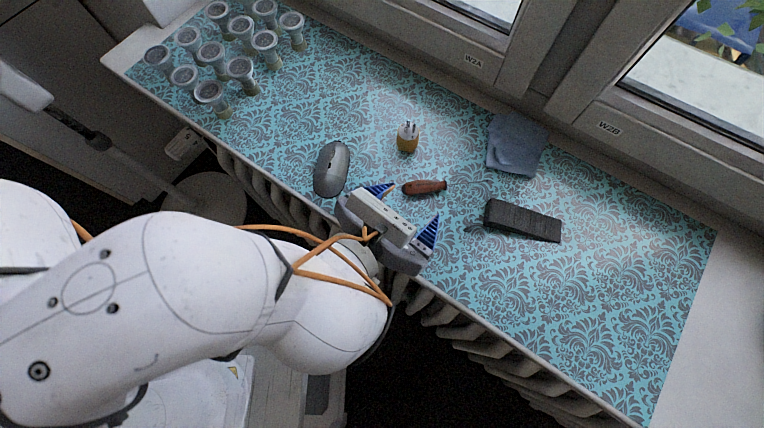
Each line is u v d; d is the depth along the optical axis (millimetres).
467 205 557
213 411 448
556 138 602
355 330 254
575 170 577
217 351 172
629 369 465
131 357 134
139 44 698
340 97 640
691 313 492
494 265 520
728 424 442
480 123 614
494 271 517
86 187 1503
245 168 807
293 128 616
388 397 1187
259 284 184
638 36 397
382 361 1229
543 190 564
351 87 648
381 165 586
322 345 237
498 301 500
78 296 131
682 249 525
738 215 531
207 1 742
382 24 628
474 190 566
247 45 658
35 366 126
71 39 930
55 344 127
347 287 269
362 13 636
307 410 957
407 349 1243
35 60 891
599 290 504
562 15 428
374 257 395
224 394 456
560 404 678
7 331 130
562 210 551
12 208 181
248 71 587
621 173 575
